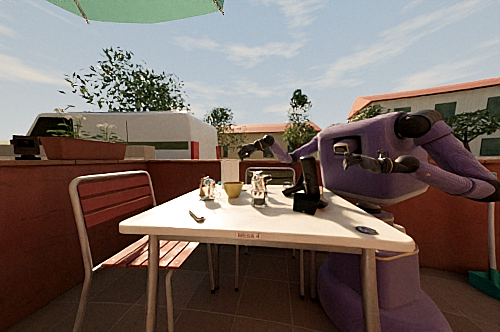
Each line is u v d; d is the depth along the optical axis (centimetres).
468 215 152.2
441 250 156.2
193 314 107.3
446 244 155.4
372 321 48.8
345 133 96.1
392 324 87.4
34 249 116.4
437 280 144.3
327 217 57.0
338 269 111.2
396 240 42.3
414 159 66.0
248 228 47.9
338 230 46.9
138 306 114.9
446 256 156.0
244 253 170.9
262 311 108.5
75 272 136.3
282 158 115.2
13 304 112.6
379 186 85.8
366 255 48.5
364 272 49.1
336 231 46.3
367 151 87.3
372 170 68.6
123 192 102.8
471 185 66.9
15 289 112.2
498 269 151.9
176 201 77.9
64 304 122.5
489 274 143.9
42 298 122.4
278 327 99.4
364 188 92.0
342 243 43.3
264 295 120.2
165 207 68.6
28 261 114.9
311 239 44.2
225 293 122.0
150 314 57.5
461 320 114.3
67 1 143.4
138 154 228.0
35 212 115.5
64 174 127.0
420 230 157.5
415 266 99.3
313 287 116.2
